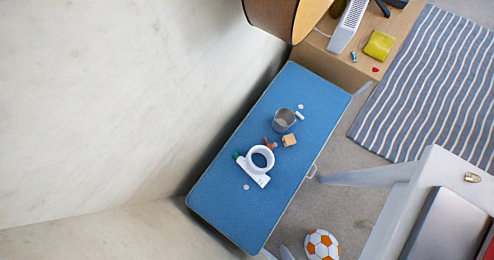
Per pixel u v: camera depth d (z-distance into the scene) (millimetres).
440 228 370
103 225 388
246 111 1089
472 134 1186
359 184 740
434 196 389
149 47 286
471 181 412
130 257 357
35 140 226
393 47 838
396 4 882
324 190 1110
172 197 828
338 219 1066
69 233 317
